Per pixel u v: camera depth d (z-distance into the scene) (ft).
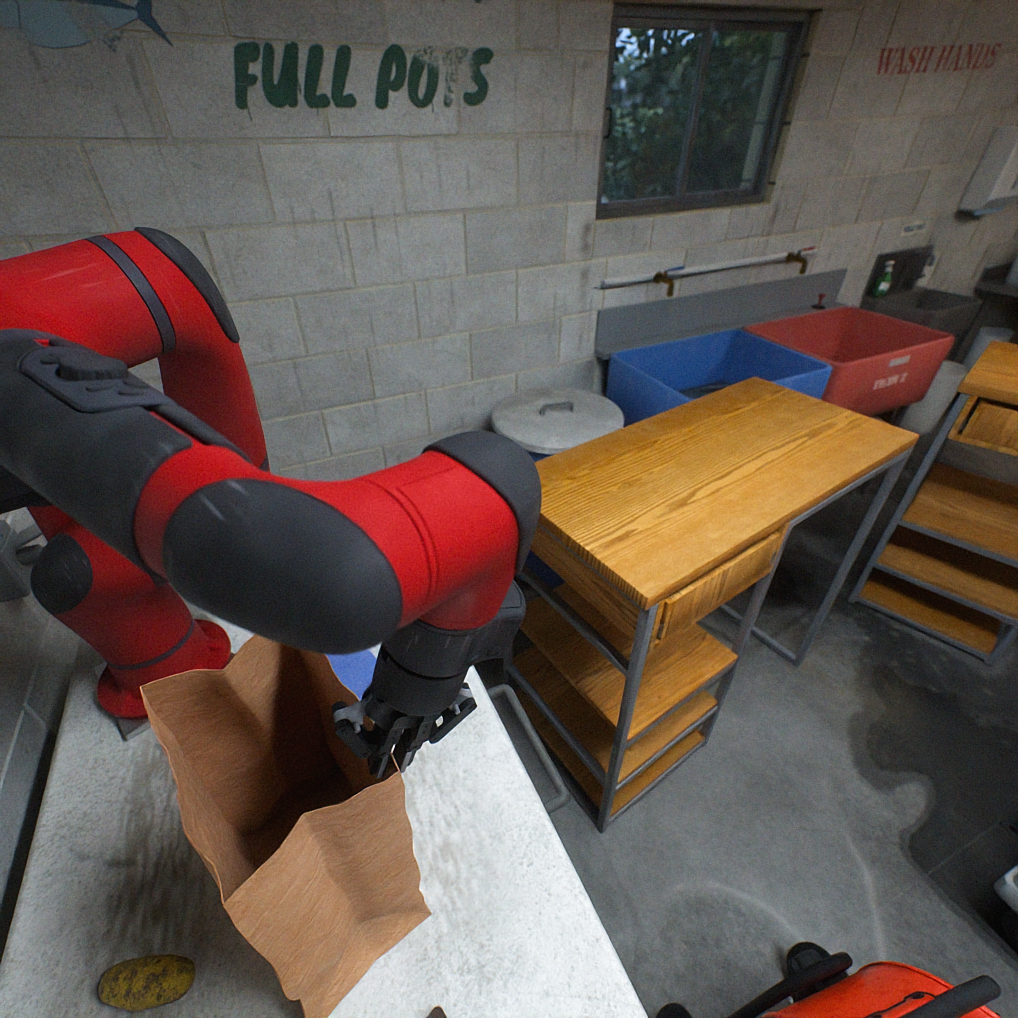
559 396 7.261
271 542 0.775
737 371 8.496
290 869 1.517
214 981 2.139
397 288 6.160
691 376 8.440
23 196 4.539
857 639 7.018
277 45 4.696
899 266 9.606
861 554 8.336
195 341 1.719
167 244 1.586
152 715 1.808
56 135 4.437
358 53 4.935
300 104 4.951
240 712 2.118
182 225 5.053
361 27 4.854
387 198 5.639
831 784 5.537
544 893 2.347
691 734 5.741
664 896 4.766
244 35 4.574
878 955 4.467
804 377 6.879
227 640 3.361
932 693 6.384
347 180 5.407
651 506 3.962
